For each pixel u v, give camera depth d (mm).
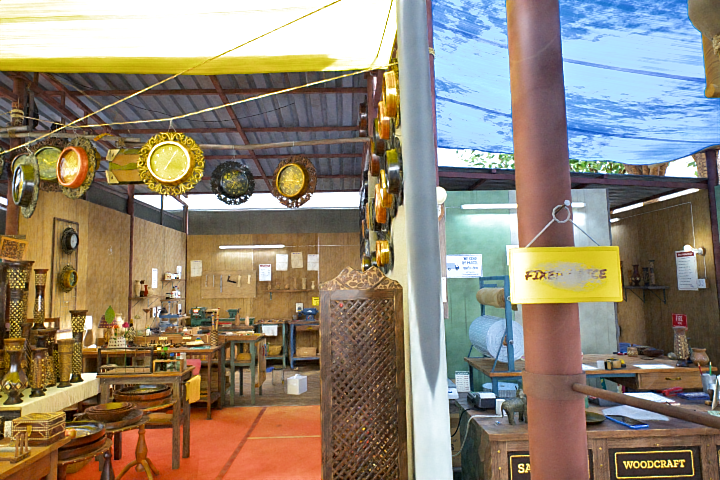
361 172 8164
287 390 6588
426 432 661
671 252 5464
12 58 3326
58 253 5135
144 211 7540
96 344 5882
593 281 755
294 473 3772
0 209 9044
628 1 2049
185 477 3732
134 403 3255
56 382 3743
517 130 837
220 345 5746
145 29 2905
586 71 2839
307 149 7388
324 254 9290
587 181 4878
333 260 9282
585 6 2140
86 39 3022
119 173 4451
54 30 2871
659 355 3888
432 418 663
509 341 3430
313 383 7241
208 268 9218
